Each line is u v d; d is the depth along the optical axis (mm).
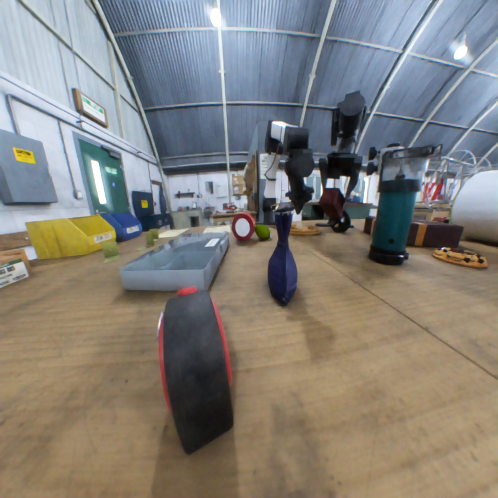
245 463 69
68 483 59
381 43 2790
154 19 2349
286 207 201
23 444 69
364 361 113
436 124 4180
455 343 114
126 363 120
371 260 309
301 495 58
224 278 272
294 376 109
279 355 127
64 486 58
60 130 1643
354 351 122
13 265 274
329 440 74
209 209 5095
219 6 2249
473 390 82
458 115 3986
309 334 145
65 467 64
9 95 1151
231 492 60
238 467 67
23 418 80
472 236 404
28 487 57
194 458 70
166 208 4616
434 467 59
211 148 4368
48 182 1452
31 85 1390
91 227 586
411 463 61
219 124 3973
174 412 61
